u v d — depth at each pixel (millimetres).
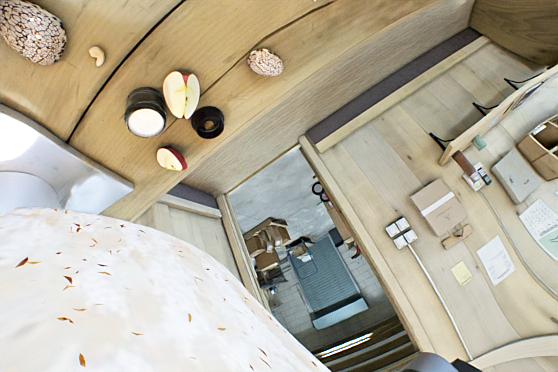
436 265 1264
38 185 253
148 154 370
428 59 1666
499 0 1152
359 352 3848
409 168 1534
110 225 54
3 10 128
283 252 6155
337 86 1680
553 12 1023
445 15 1360
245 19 256
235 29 262
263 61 293
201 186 2026
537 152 994
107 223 55
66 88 207
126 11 181
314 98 1694
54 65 176
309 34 310
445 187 1320
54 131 238
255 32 277
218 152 1751
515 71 1272
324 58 359
